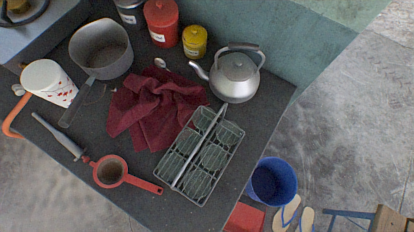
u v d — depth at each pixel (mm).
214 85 593
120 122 577
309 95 1580
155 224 522
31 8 652
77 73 661
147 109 594
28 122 598
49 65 510
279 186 1281
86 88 535
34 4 658
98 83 652
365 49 1762
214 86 595
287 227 1241
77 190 1273
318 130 1484
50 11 636
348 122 1517
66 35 676
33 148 1349
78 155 552
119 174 555
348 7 418
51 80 497
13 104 615
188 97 647
